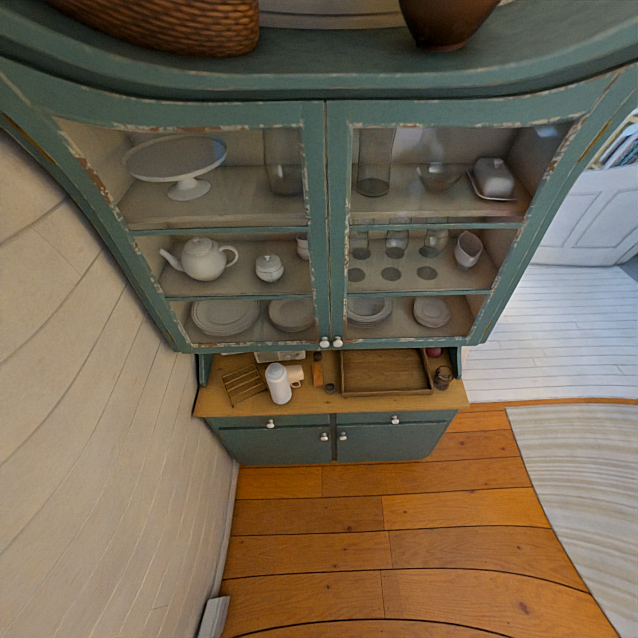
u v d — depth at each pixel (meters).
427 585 1.748
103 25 0.619
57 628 0.890
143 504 1.076
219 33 0.616
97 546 0.916
